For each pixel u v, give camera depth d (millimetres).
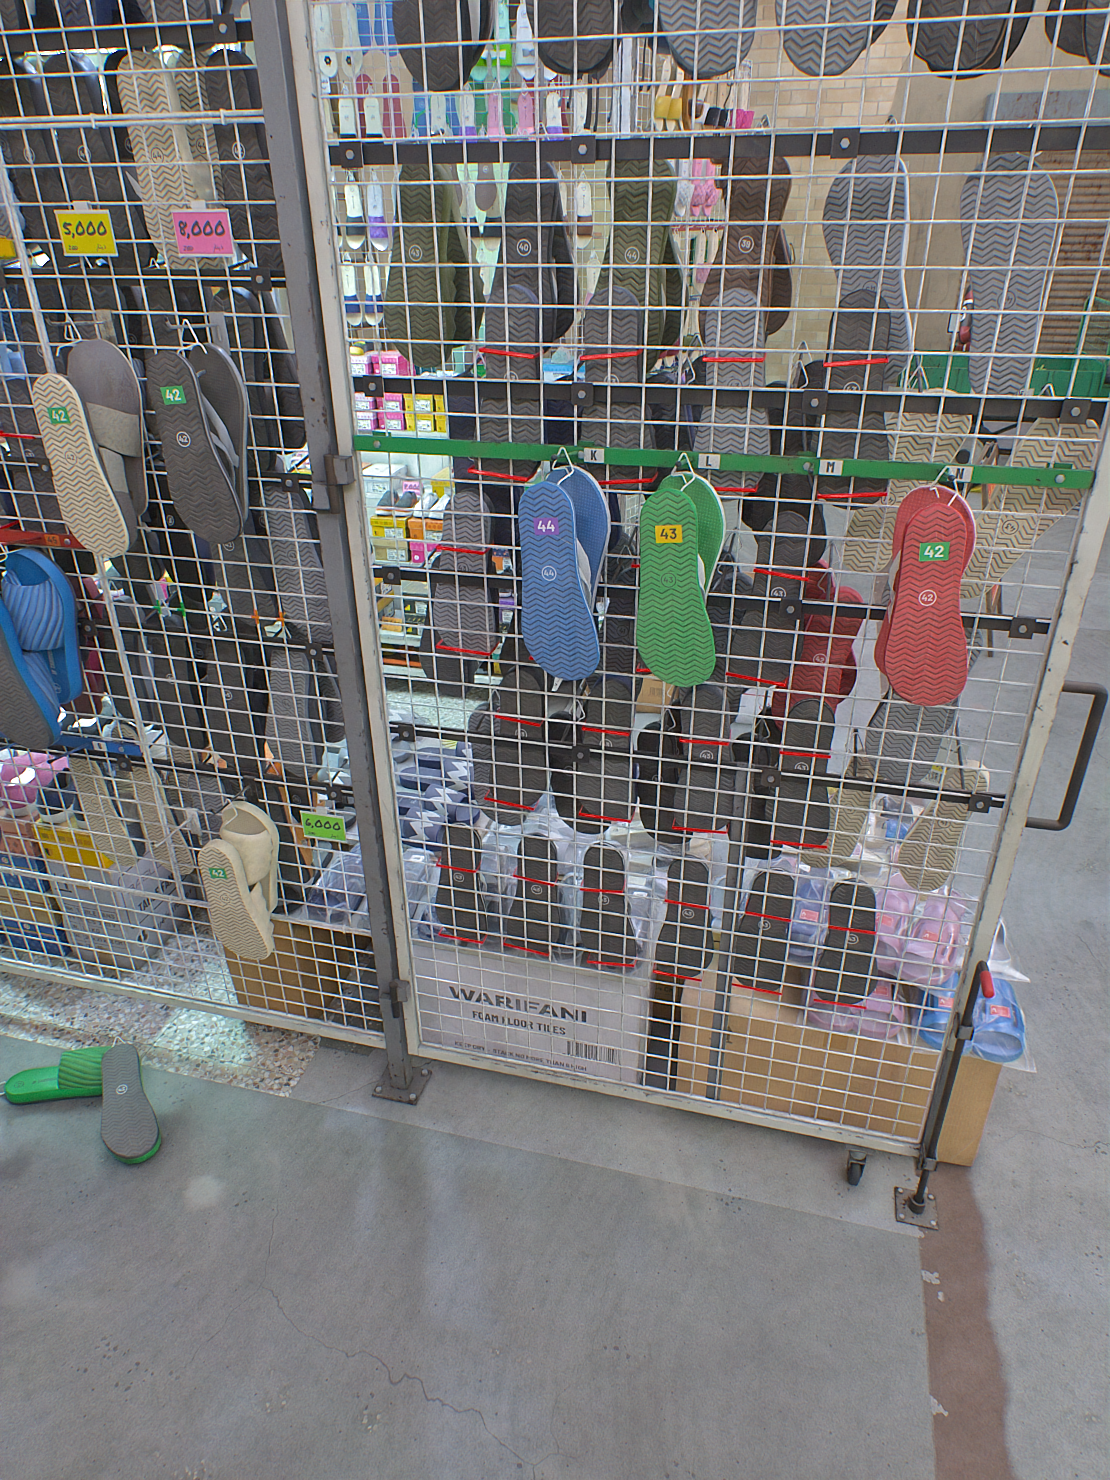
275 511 1641
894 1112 2013
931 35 1150
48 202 1587
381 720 1745
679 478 1364
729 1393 1648
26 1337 1739
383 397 1464
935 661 1305
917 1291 1801
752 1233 1905
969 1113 1966
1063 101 9558
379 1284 1819
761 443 1378
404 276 1380
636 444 1423
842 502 1372
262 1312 1774
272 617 1776
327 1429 1603
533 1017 2155
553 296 1461
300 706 1829
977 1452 1568
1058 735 3704
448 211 1451
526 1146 2085
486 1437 1591
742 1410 1625
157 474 1644
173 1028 2395
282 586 1708
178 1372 1684
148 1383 1669
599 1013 1971
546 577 1380
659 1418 1615
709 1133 2112
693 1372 1678
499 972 1982
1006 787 3372
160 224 1435
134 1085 2118
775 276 1442
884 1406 1629
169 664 1924
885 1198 1971
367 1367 1689
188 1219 1940
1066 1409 1624
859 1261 1853
